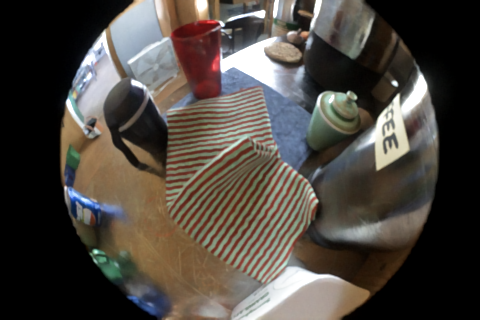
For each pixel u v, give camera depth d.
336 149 0.277
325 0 0.150
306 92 0.333
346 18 0.147
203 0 0.941
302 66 0.376
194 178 0.200
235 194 0.228
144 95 0.162
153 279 0.163
